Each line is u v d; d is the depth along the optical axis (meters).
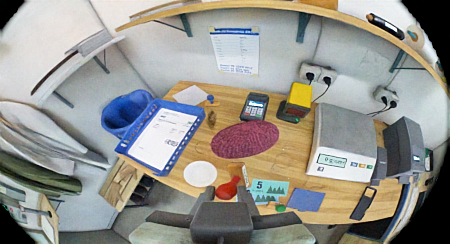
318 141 0.379
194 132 0.535
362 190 0.249
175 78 0.875
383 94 0.281
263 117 0.528
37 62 0.275
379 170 0.227
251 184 0.388
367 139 0.314
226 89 0.674
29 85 0.279
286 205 0.303
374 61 0.244
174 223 0.068
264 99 0.541
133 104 0.942
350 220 0.185
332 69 0.386
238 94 0.640
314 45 0.348
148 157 0.498
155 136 0.557
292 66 0.480
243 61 0.559
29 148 0.278
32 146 0.299
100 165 0.711
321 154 0.351
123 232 0.818
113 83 0.815
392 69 0.199
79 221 0.506
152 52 0.690
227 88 0.677
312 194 0.305
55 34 0.283
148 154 0.507
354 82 0.379
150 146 0.529
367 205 0.190
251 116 0.516
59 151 0.439
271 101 0.584
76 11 0.290
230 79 0.707
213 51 0.564
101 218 0.769
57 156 0.455
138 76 0.992
